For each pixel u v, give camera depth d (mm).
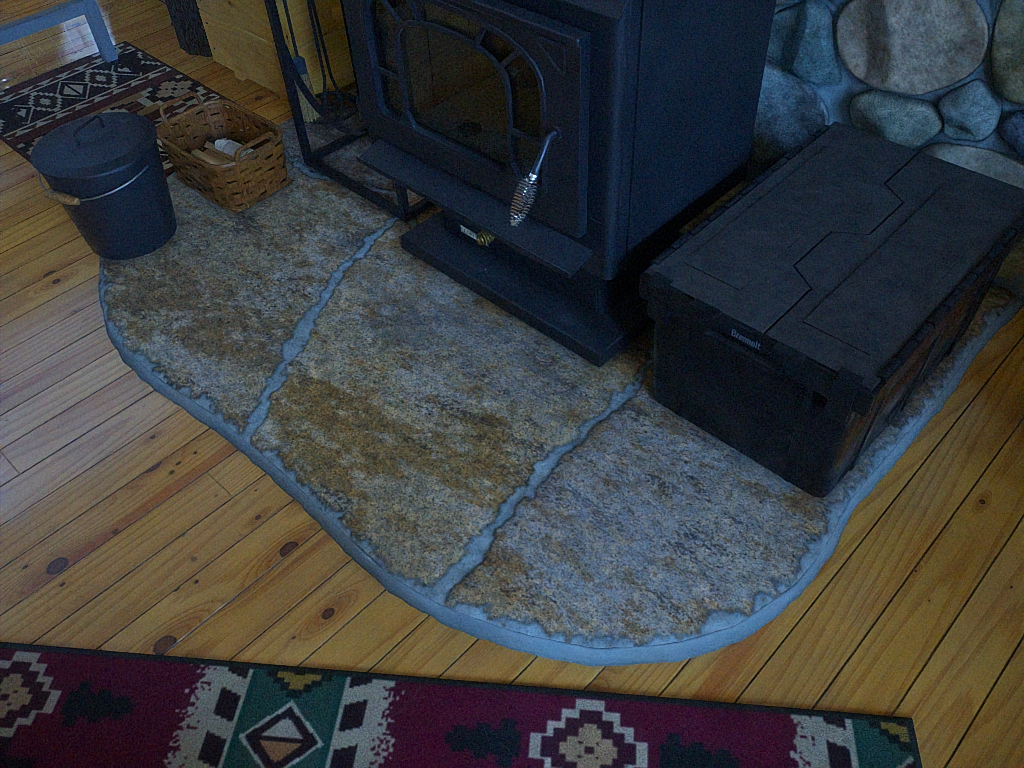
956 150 1721
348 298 1912
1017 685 1307
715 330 1395
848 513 1506
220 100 2259
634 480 1540
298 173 2266
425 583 1418
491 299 1866
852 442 1393
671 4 1258
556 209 1464
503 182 1525
